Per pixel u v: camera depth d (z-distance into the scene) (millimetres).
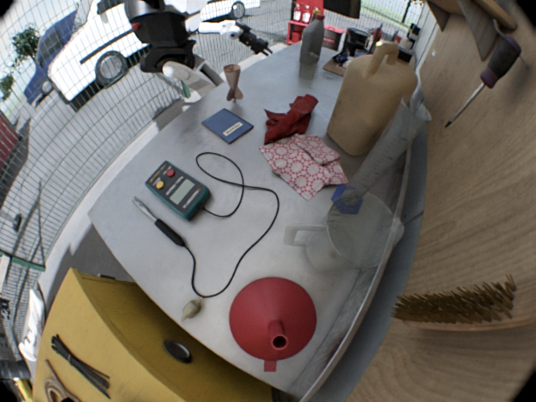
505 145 98
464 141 202
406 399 79
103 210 384
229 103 551
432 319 94
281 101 556
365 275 300
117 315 239
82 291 205
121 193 406
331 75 660
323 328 288
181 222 377
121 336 194
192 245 356
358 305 255
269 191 411
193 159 450
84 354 151
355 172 438
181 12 414
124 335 206
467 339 70
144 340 235
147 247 350
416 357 115
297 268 340
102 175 1413
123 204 393
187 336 364
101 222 369
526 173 60
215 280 328
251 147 466
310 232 371
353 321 236
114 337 180
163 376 179
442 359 82
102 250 1105
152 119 1623
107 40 1626
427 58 508
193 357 289
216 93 580
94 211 382
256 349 242
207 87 797
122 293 323
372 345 244
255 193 409
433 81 406
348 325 241
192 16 485
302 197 406
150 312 348
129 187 414
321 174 410
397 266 337
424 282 187
